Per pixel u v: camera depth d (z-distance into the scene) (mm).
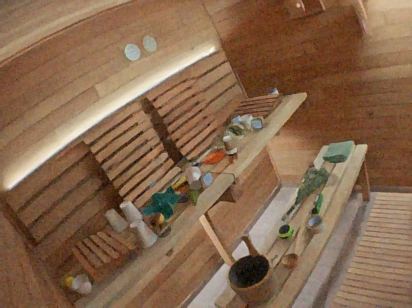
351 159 1821
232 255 2097
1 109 1169
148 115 1744
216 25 2146
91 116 1531
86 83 1502
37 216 1276
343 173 1755
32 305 506
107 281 1104
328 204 1586
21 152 1256
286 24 1764
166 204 1421
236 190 1513
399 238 1538
